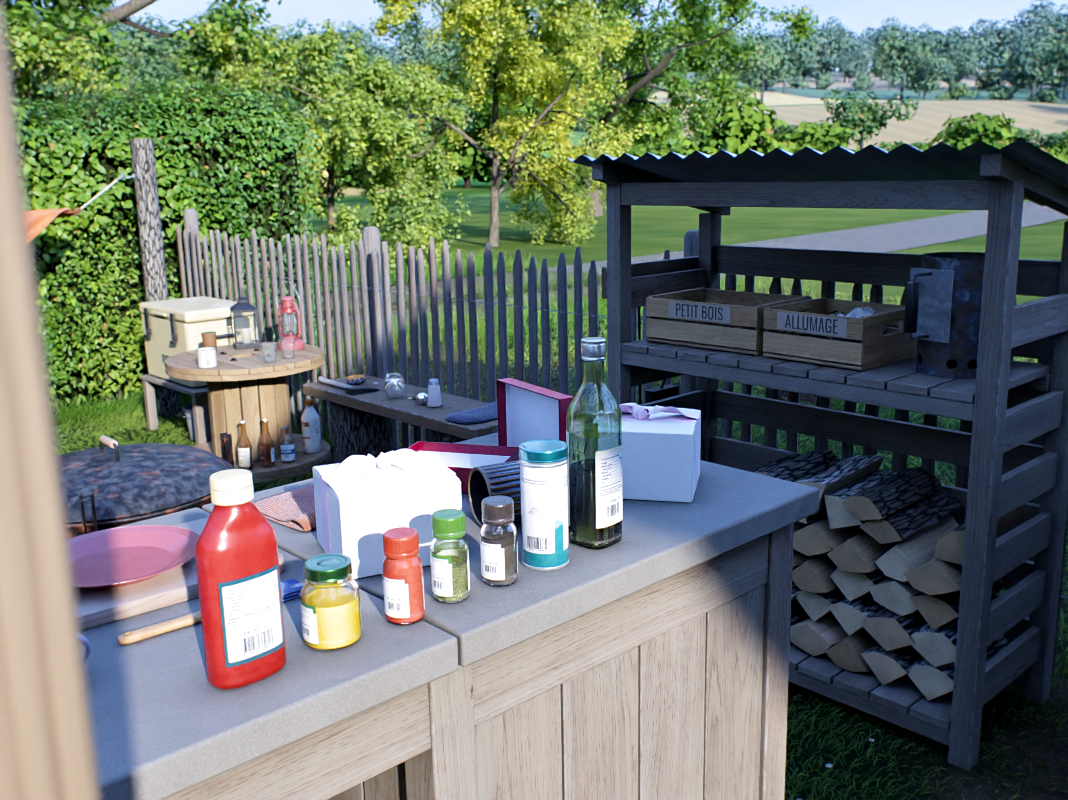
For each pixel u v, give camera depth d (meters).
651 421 1.518
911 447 2.715
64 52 10.999
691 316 2.724
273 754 0.975
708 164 2.525
